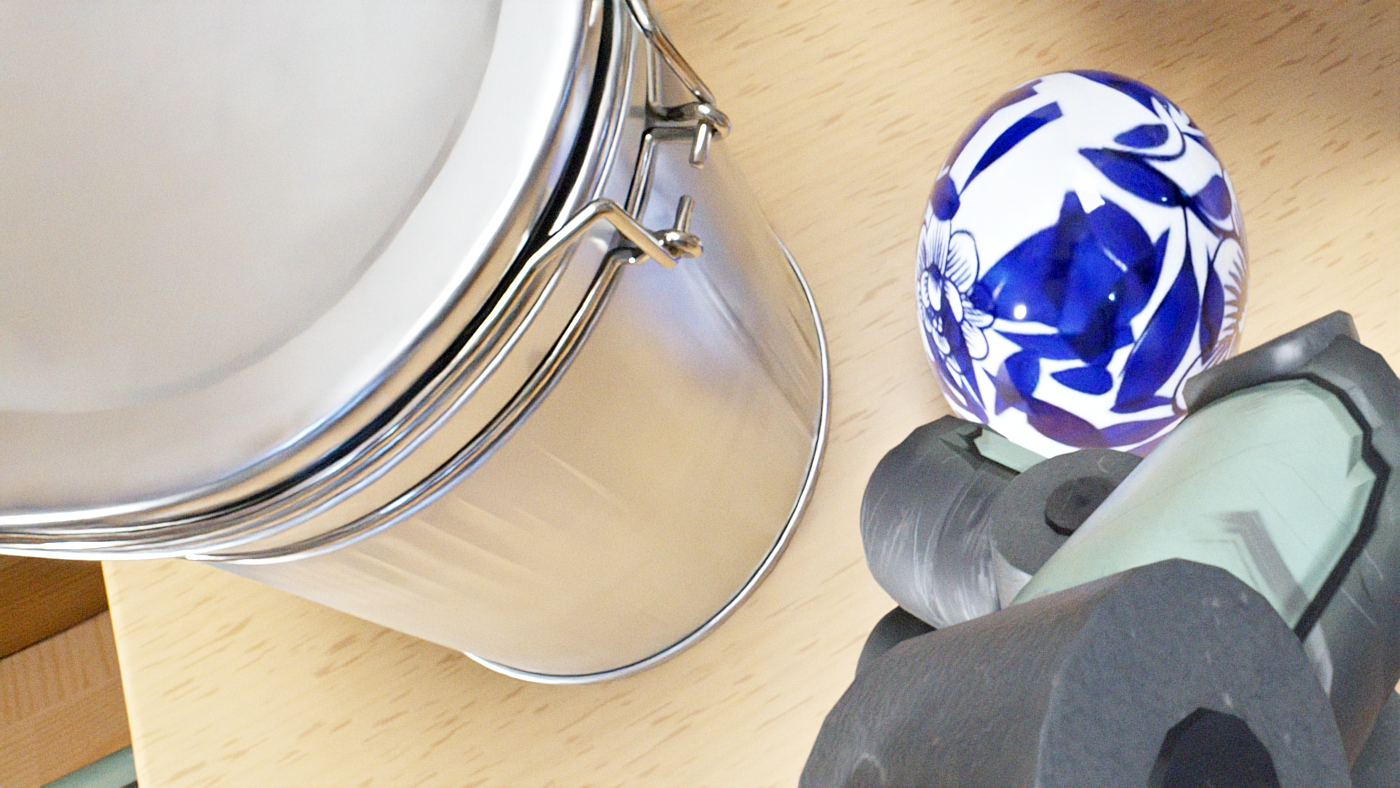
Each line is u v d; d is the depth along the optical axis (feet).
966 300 0.654
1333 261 0.939
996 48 0.981
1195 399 0.216
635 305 0.525
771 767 0.795
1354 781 0.218
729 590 0.801
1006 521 0.291
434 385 0.412
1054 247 0.622
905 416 0.877
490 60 0.431
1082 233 0.621
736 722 0.803
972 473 0.313
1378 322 0.925
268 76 0.428
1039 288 0.628
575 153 0.450
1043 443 0.696
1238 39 0.998
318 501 0.406
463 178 0.415
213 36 0.432
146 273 0.399
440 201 0.412
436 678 0.796
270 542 0.432
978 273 0.643
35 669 3.277
